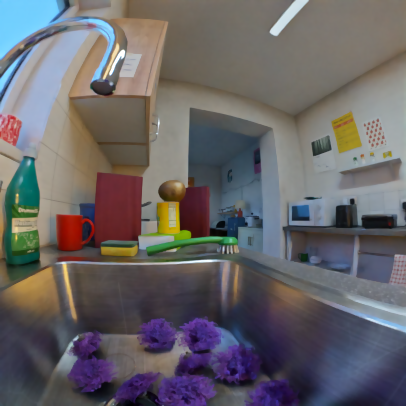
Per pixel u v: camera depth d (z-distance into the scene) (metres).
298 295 0.162
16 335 0.082
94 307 0.251
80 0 0.229
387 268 0.764
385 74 0.548
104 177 0.430
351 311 0.095
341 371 0.074
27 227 0.189
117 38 0.100
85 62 0.382
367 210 1.008
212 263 0.335
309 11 0.438
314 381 0.094
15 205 0.163
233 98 1.533
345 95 1.046
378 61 0.531
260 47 0.893
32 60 0.228
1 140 0.153
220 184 4.276
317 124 1.490
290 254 1.549
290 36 0.712
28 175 0.189
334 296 0.128
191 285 0.317
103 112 0.508
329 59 0.796
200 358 0.167
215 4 0.547
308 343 0.126
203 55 1.040
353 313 0.092
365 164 0.920
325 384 0.081
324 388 0.079
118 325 0.260
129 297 0.277
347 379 0.063
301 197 1.739
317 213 1.248
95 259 0.286
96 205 0.415
